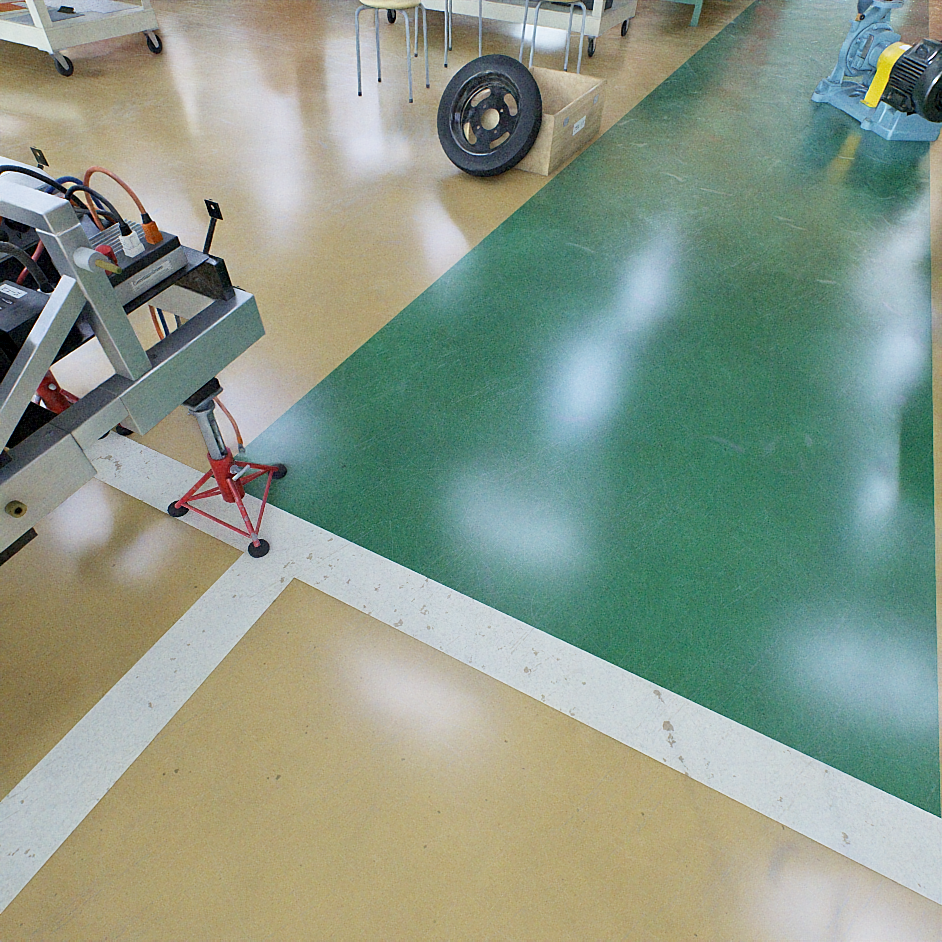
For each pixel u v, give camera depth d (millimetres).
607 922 876
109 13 3588
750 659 1165
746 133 3288
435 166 2809
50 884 883
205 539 1311
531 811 971
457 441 1549
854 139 3281
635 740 1051
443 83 3723
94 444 1491
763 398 1718
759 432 1618
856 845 955
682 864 929
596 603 1237
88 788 968
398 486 1436
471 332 1889
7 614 1172
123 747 1012
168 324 1857
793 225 2512
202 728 1039
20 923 851
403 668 1127
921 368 1847
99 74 3560
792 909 896
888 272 2261
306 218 2390
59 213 784
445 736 1045
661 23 5163
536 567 1292
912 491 1489
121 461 1456
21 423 915
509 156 2607
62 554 1271
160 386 1018
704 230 2449
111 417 955
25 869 893
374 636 1169
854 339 1943
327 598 1222
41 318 837
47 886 881
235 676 1104
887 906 903
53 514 1342
